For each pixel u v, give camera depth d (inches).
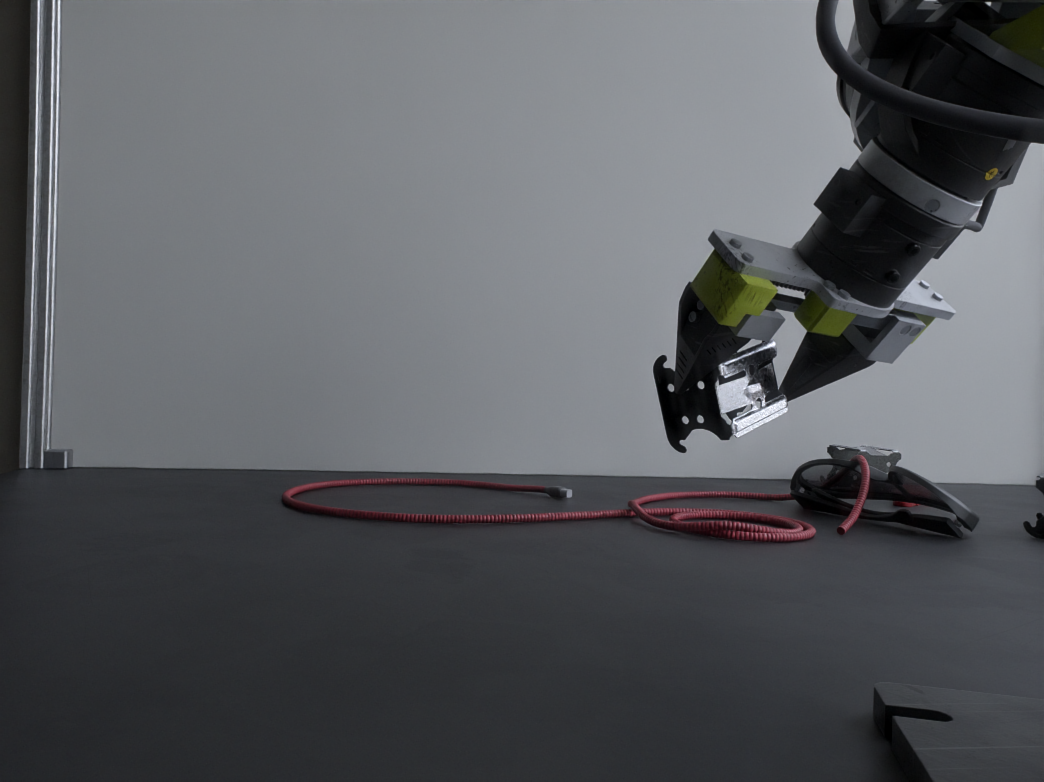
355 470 33.24
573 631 12.84
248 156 32.50
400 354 33.46
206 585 14.88
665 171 35.07
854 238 15.15
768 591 15.89
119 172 31.80
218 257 32.36
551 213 34.34
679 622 13.56
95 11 31.62
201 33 32.20
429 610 13.72
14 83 35.29
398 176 33.38
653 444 35.11
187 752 8.39
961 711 9.27
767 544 20.73
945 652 12.58
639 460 35.02
